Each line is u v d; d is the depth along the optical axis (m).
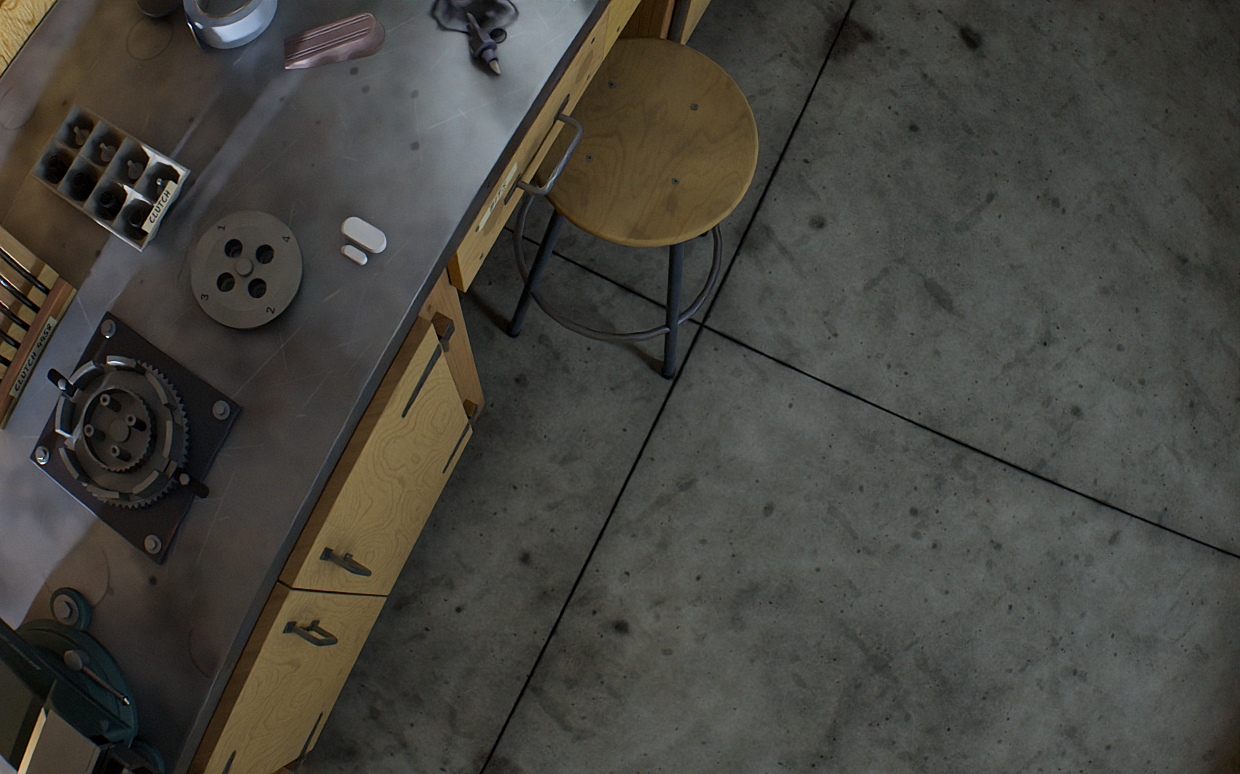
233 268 0.858
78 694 0.599
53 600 0.677
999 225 2.097
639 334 1.631
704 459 1.770
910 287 1.995
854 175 2.086
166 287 0.853
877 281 1.988
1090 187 2.187
